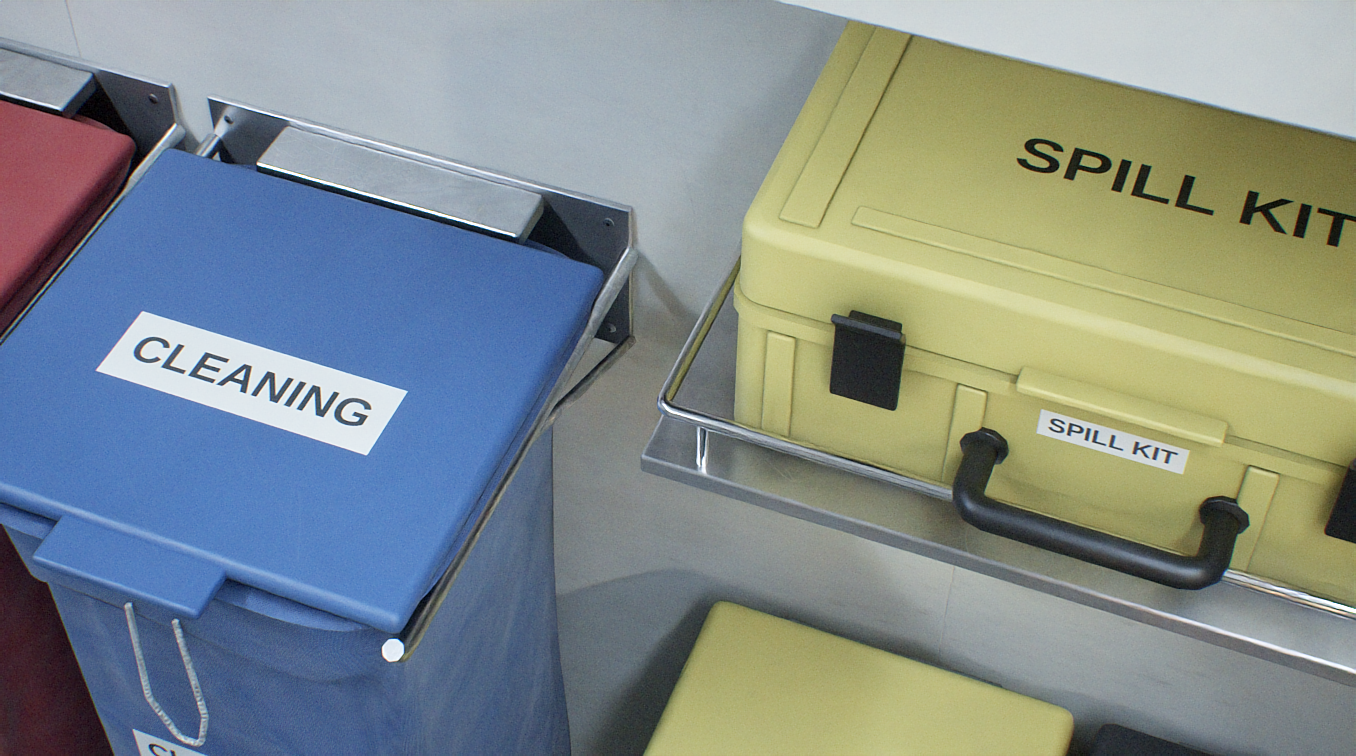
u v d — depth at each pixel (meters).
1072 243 0.900
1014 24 0.694
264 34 1.265
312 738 1.219
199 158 1.281
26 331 1.180
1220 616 0.936
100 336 1.177
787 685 1.364
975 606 1.392
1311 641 0.926
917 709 1.351
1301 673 1.314
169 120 1.348
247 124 1.321
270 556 1.070
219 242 1.230
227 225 1.240
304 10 1.237
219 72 1.304
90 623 1.226
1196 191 0.922
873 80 0.972
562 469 1.460
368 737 1.192
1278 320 0.865
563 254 1.258
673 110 1.181
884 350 0.907
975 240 0.898
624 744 1.691
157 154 1.328
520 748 1.426
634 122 1.199
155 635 1.194
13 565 1.354
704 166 1.202
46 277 1.246
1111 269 0.889
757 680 1.367
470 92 1.232
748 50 1.129
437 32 1.208
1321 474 0.873
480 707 1.315
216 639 1.147
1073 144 0.944
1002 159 0.937
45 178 1.269
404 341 1.174
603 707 1.663
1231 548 0.898
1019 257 0.891
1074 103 0.964
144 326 1.182
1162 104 0.963
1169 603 0.941
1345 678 0.920
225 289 1.203
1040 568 0.955
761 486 0.988
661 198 1.234
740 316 0.946
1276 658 0.929
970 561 0.962
